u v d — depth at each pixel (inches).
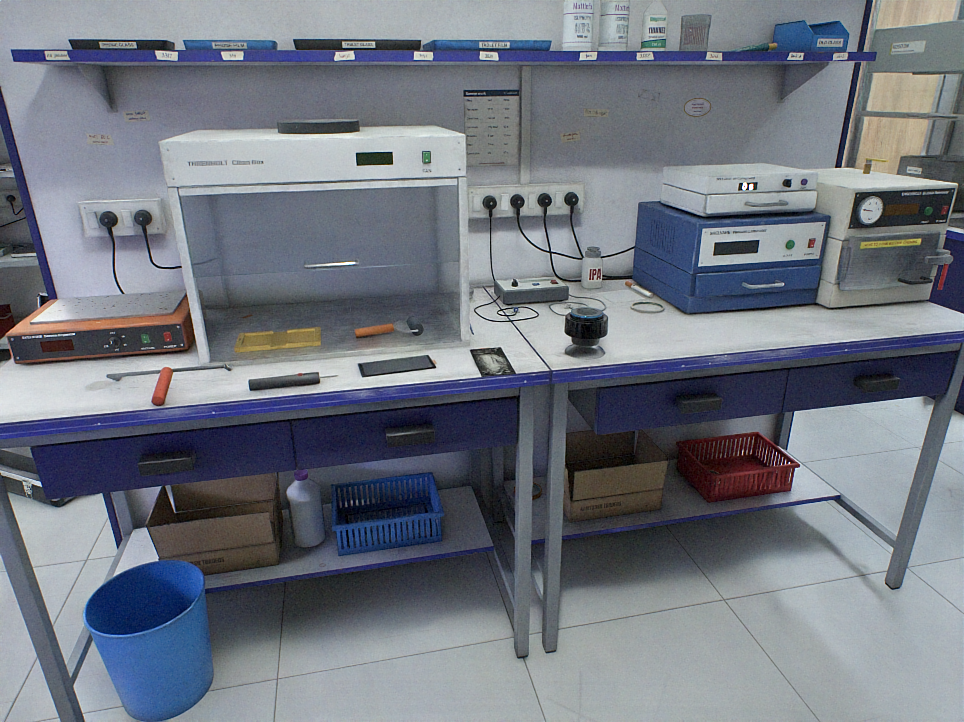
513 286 68.95
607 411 57.37
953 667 64.75
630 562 79.51
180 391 49.63
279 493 74.82
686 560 79.75
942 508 89.10
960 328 61.02
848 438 107.10
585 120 71.20
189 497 73.57
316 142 49.03
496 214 71.60
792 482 81.52
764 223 62.93
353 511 78.56
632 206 76.05
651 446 79.88
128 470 50.00
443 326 61.34
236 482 74.19
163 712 59.47
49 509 90.72
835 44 66.23
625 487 75.92
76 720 57.40
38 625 53.12
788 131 76.73
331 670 65.07
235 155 48.18
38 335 53.71
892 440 106.35
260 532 67.74
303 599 74.19
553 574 62.87
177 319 56.10
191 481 51.44
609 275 78.68
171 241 66.78
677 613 71.76
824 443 105.68
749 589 75.06
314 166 49.62
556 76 68.85
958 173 122.58
